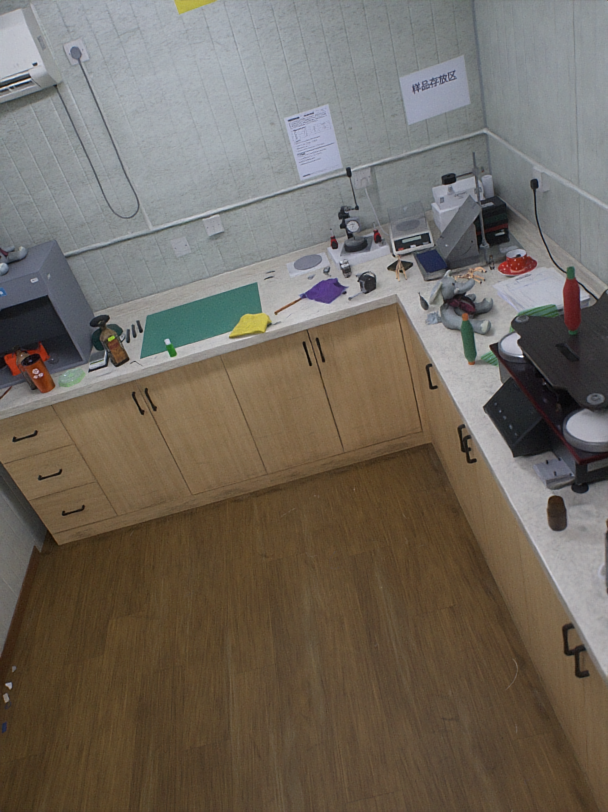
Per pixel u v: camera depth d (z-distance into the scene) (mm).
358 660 2564
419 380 3208
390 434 3395
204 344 3039
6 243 3333
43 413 3132
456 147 3277
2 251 3082
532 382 1899
